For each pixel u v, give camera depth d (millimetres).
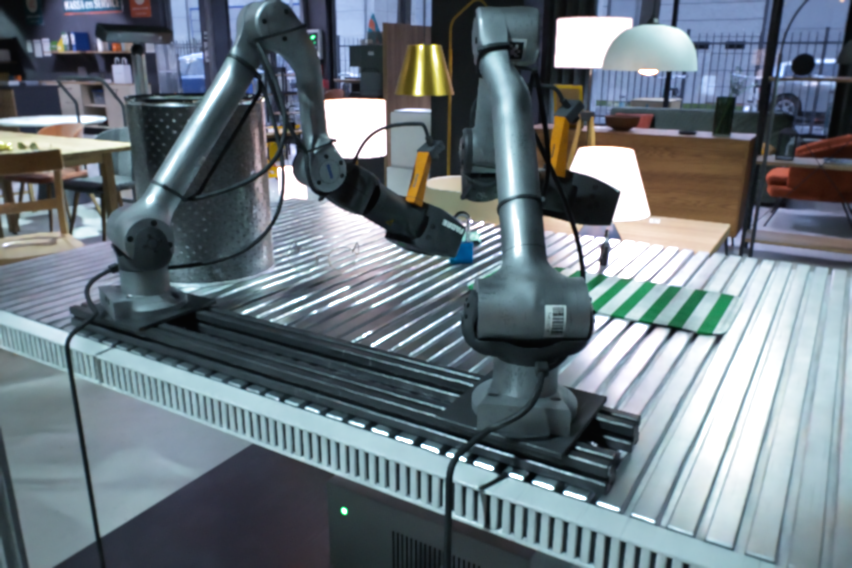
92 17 12114
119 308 931
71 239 3314
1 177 5221
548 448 630
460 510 658
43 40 12952
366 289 1187
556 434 651
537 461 653
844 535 571
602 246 1295
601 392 844
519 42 793
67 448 2386
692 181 4774
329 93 8840
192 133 957
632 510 604
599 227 1890
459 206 2017
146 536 1591
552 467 643
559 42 3595
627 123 5000
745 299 1141
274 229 1598
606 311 1072
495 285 655
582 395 730
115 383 913
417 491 683
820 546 558
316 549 1552
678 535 575
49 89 10107
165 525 1629
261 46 957
